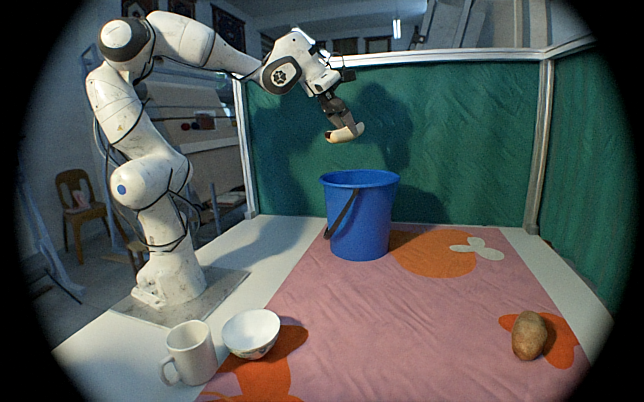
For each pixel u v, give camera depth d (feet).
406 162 3.797
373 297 2.351
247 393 1.502
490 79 3.215
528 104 3.183
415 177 3.854
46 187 8.095
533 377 1.431
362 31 26.360
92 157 9.814
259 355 1.656
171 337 1.575
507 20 4.709
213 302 2.314
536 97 3.129
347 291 2.453
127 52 1.791
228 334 1.809
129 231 10.353
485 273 2.585
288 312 2.212
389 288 2.465
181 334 1.649
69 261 8.119
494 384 1.440
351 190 2.701
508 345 1.707
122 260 8.092
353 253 2.937
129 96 1.974
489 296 2.240
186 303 2.301
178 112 9.817
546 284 2.309
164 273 2.226
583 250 2.375
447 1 10.937
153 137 2.123
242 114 4.082
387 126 3.740
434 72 3.410
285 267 2.917
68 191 8.924
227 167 11.630
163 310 2.203
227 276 2.721
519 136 3.319
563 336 1.690
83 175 9.072
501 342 1.742
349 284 2.557
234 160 12.137
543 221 3.209
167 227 2.158
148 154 2.175
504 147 3.420
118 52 1.755
